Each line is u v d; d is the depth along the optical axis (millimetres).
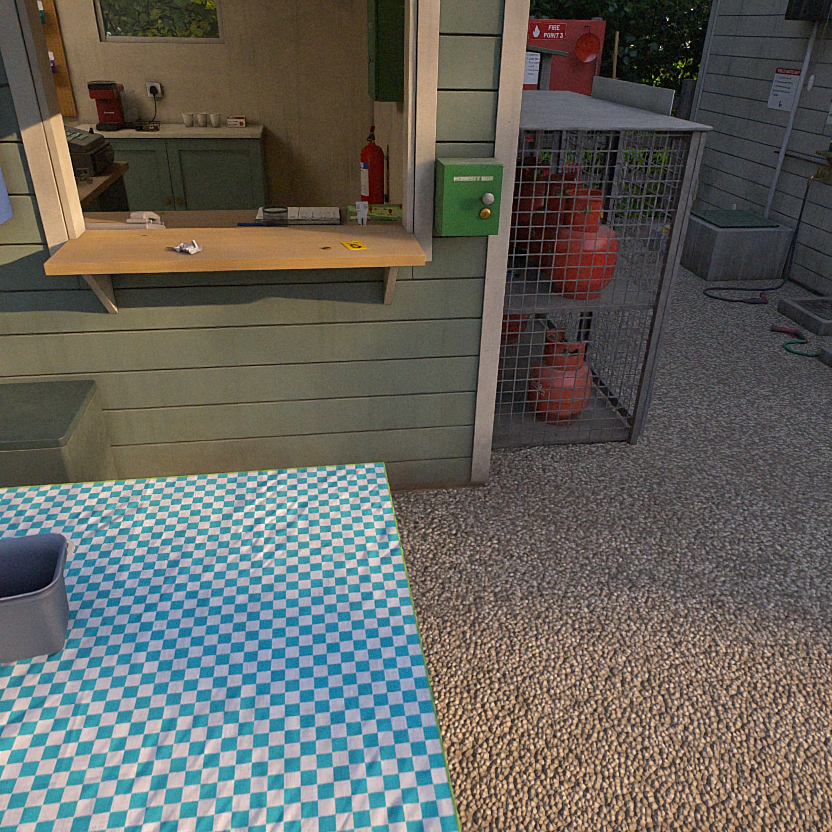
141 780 843
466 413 2482
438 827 801
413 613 1092
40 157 1872
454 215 1995
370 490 1378
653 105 2703
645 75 7107
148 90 4694
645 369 2765
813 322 4079
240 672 986
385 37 3339
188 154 4553
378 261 1914
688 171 2396
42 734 894
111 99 4488
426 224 2119
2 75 1775
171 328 2182
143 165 4544
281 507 1323
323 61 4794
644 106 2774
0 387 2105
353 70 4850
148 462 2385
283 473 1423
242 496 1351
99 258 1838
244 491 1366
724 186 5627
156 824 797
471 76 1945
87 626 1054
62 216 1953
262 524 1277
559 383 2883
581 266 2522
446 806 823
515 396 3243
